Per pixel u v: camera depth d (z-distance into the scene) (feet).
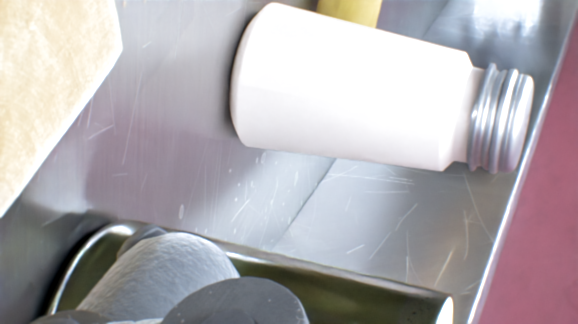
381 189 2.020
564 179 2.301
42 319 0.590
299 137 1.423
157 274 0.595
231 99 1.432
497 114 1.354
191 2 1.255
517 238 2.063
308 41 1.404
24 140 0.747
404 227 1.900
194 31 1.282
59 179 1.030
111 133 1.119
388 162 1.429
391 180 2.056
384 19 2.293
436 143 1.374
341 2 1.691
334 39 1.405
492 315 1.825
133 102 1.156
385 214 1.937
